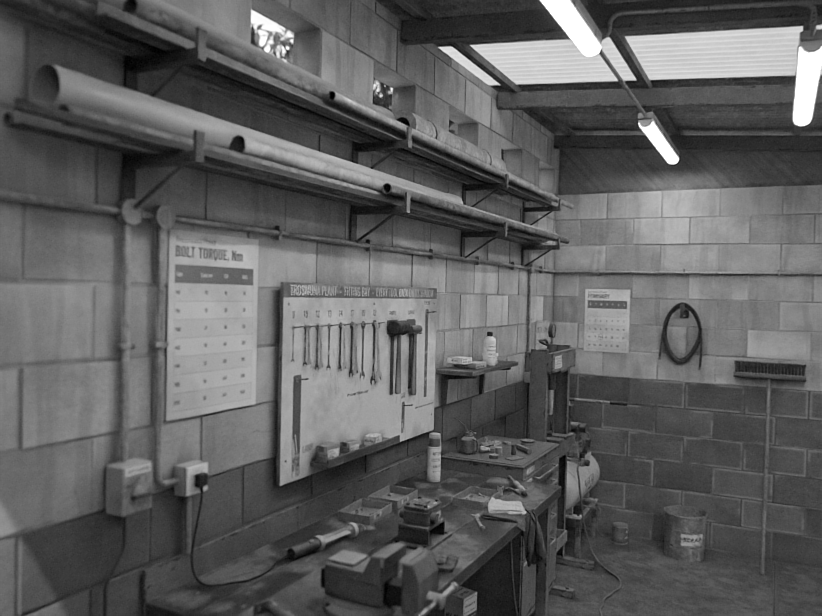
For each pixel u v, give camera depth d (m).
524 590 3.609
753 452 5.012
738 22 2.667
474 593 3.330
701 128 5.110
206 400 2.227
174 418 2.110
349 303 2.894
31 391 1.703
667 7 2.759
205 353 2.218
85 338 1.837
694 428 5.185
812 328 4.844
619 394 5.426
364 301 2.998
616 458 5.438
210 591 2.097
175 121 1.921
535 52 3.766
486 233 3.910
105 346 1.894
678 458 5.236
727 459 5.086
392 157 3.262
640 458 5.361
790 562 4.907
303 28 2.735
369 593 1.936
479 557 2.441
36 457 1.722
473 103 4.086
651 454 5.322
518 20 3.030
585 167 5.591
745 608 4.153
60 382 1.772
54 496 1.769
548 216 5.473
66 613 1.806
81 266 1.821
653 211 5.307
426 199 3.044
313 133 2.705
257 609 1.936
